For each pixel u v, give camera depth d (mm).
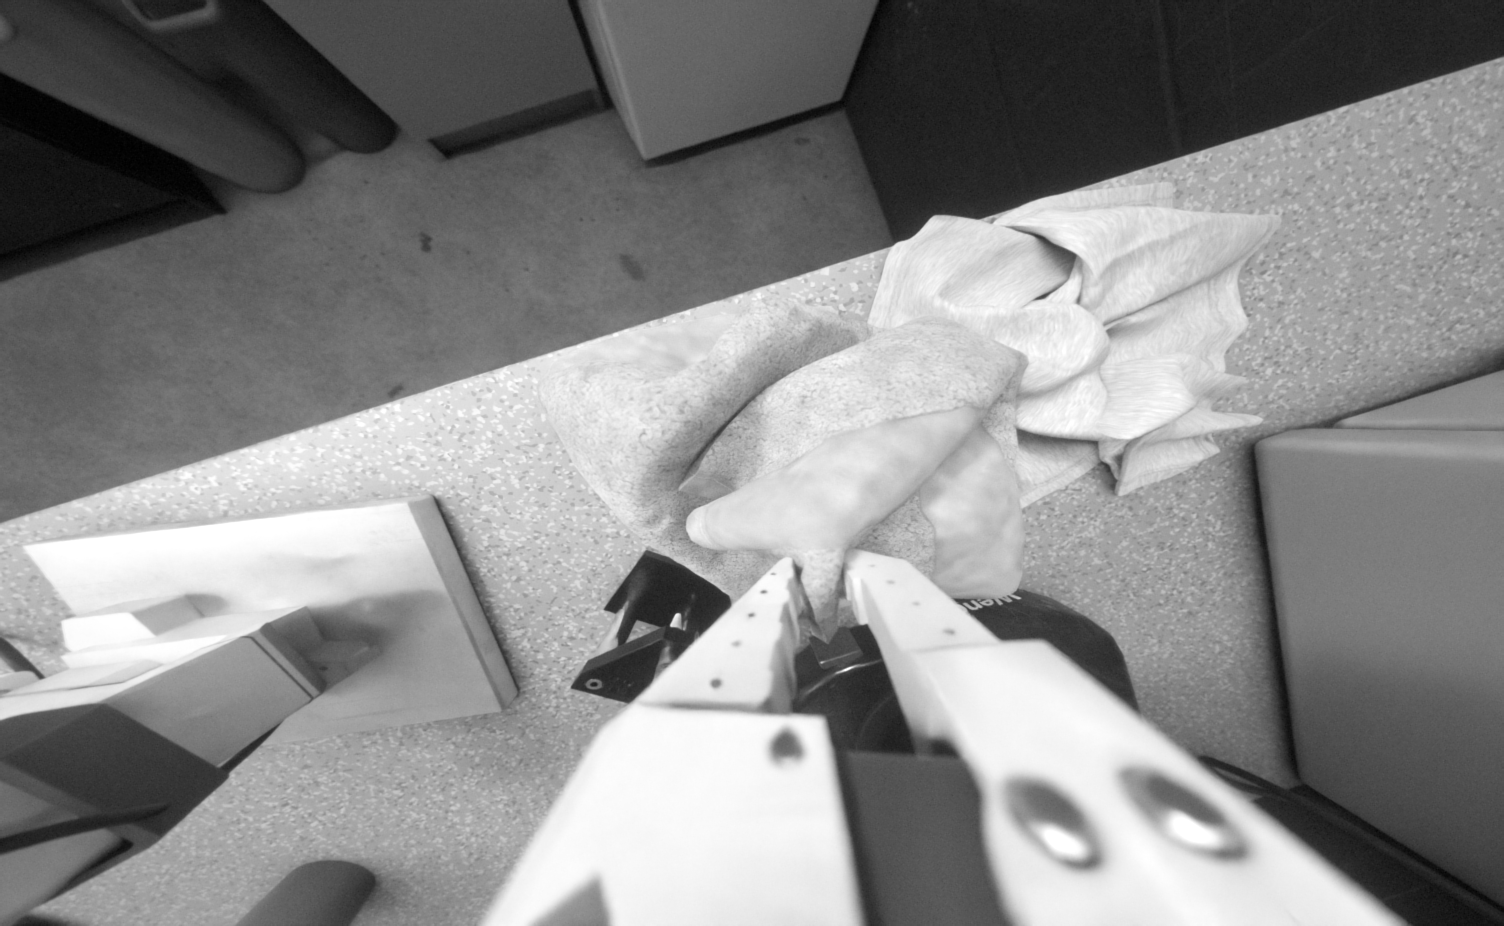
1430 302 186
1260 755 264
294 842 216
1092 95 485
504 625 191
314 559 160
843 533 85
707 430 104
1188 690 242
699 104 751
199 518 166
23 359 897
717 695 53
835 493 85
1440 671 169
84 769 88
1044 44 503
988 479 121
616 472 102
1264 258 174
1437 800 194
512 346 975
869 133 867
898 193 880
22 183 667
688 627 182
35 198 697
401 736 203
